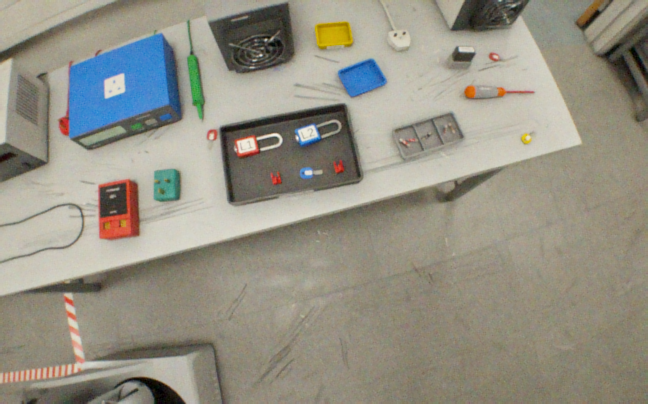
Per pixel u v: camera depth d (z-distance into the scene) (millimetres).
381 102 805
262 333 1509
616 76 1783
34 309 1517
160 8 881
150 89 724
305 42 840
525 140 787
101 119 712
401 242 1588
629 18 1472
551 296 1528
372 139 787
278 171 769
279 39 736
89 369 1159
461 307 1526
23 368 1450
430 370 1470
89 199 762
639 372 1429
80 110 718
